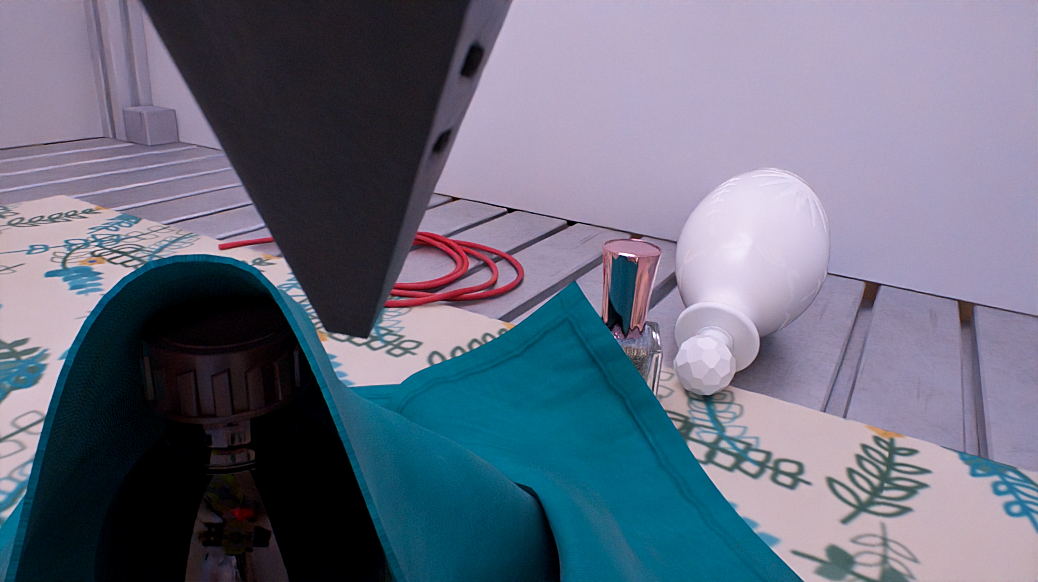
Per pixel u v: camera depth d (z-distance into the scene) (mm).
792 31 456
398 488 138
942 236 448
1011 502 254
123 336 102
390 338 349
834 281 474
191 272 96
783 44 460
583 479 233
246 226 509
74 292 378
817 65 454
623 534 207
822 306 429
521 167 583
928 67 425
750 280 331
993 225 433
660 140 519
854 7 435
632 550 201
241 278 99
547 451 247
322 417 158
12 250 432
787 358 358
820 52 451
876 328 402
